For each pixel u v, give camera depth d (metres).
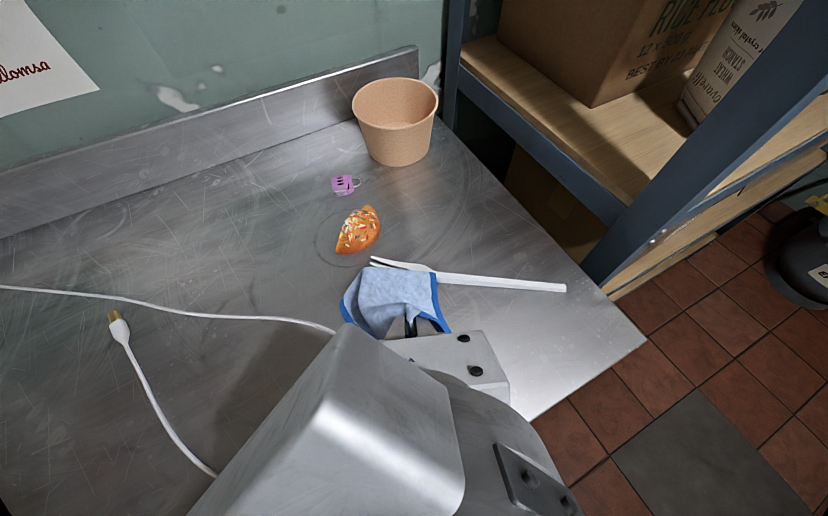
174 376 0.315
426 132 0.431
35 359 0.326
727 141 0.251
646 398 1.090
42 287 0.370
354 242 0.374
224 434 0.287
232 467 0.088
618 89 0.424
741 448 1.011
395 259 0.381
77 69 0.349
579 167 0.391
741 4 0.328
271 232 0.406
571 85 0.440
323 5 0.416
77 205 0.419
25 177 0.370
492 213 0.415
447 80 0.565
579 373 0.310
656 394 1.096
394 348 0.181
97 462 0.278
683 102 0.422
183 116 0.406
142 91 0.391
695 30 0.405
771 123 0.225
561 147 0.405
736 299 1.274
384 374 0.076
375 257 0.361
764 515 0.922
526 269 0.371
